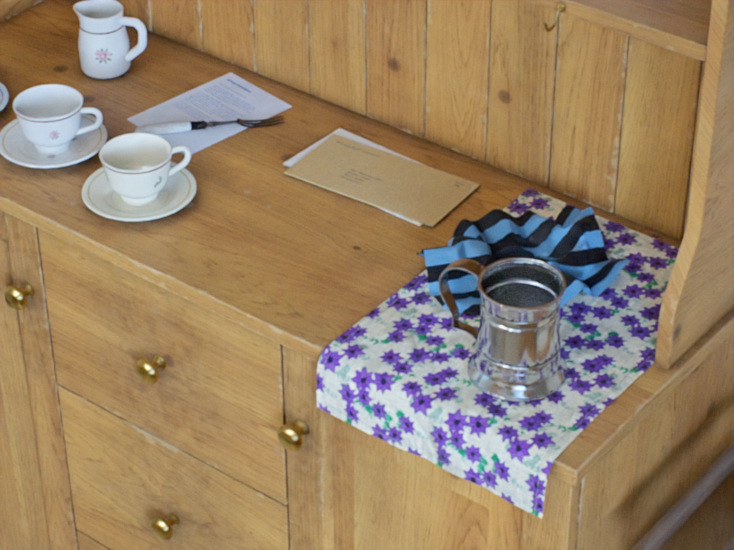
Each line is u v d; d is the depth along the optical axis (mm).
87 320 2415
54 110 2477
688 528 2348
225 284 2231
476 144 2431
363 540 2279
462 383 2081
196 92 2584
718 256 2097
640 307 2191
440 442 2056
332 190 2386
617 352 2124
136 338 2367
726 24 1885
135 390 2424
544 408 2047
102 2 2606
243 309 2191
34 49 2681
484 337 2045
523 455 1995
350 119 2528
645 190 2295
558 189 2382
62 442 2597
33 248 2412
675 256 2272
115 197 2369
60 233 2337
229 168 2432
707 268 2083
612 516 2124
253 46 2602
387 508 2219
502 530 2114
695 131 2206
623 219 2338
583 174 2344
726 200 2055
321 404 2152
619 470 2090
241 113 2540
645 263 2261
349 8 2454
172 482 2475
